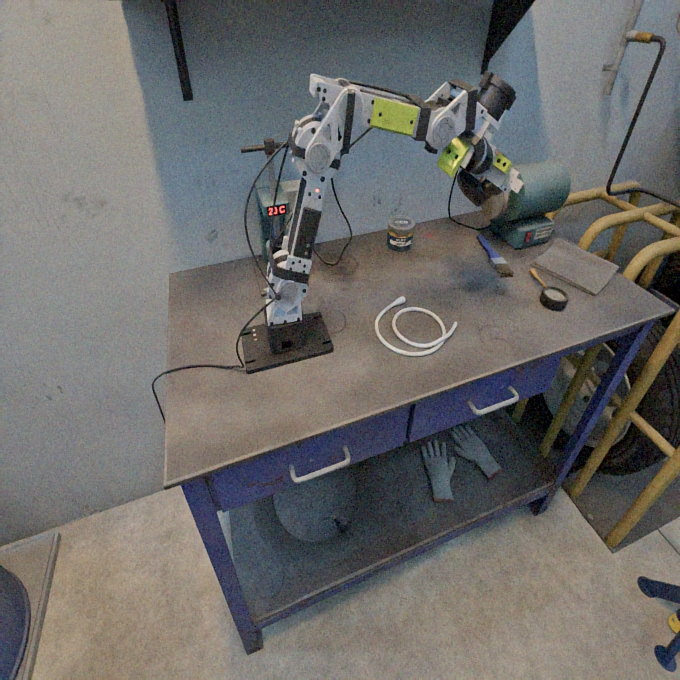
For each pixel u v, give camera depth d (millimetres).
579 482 1484
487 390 852
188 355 842
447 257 1134
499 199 1078
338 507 1324
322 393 763
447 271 1080
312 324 898
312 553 1209
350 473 1415
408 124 635
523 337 879
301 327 810
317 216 685
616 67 1237
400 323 917
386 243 1196
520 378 876
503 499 1342
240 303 977
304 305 970
